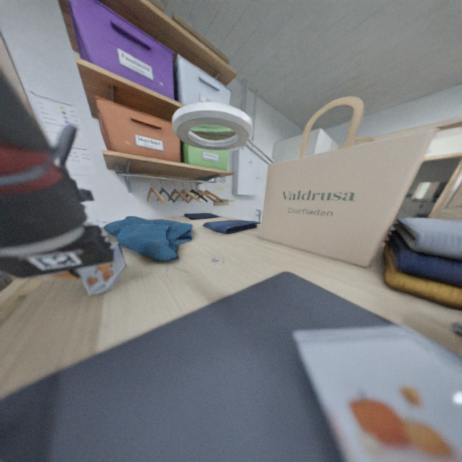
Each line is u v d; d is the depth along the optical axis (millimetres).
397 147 235
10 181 70
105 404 96
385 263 324
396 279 219
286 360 123
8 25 543
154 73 564
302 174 359
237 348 133
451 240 177
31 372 116
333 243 340
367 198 277
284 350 132
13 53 565
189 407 95
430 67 1053
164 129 638
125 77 519
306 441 82
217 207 1453
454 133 2076
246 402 98
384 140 244
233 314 172
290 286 229
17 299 198
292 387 106
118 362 121
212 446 80
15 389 103
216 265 306
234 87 1180
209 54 651
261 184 1783
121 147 569
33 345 137
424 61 1008
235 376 112
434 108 1310
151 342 138
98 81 504
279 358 125
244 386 106
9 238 89
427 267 190
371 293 219
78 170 769
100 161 814
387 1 706
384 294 217
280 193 419
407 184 236
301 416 92
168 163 679
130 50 504
